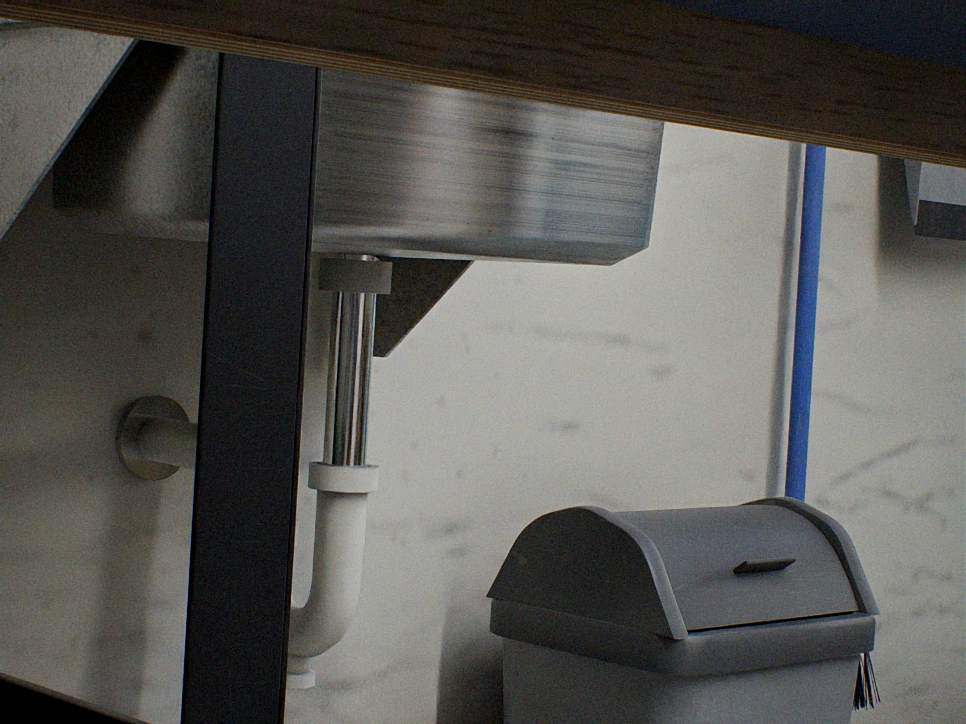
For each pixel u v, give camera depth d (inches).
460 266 69.04
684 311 85.07
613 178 58.28
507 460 78.27
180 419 66.87
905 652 98.62
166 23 11.56
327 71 50.52
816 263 88.25
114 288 65.07
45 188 63.02
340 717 73.18
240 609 28.02
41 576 63.92
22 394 62.97
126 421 65.38
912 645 99.01
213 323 27.35
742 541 74.11
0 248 62.06
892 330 95.88
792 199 89.72
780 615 73.12
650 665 68.96
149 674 67.12
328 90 50.60
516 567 73.81
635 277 82.74
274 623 28.47
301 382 28.50
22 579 63.44
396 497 74.33
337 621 59.14
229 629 27.91
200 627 27.56
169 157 52.90
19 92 55.57
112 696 66.15
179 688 68.03
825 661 74.47
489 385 77.29
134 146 54.04
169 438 64.56
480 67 13.31
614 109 14.87
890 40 14.82
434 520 75.76
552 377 79.71
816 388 91.98
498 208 55.18
